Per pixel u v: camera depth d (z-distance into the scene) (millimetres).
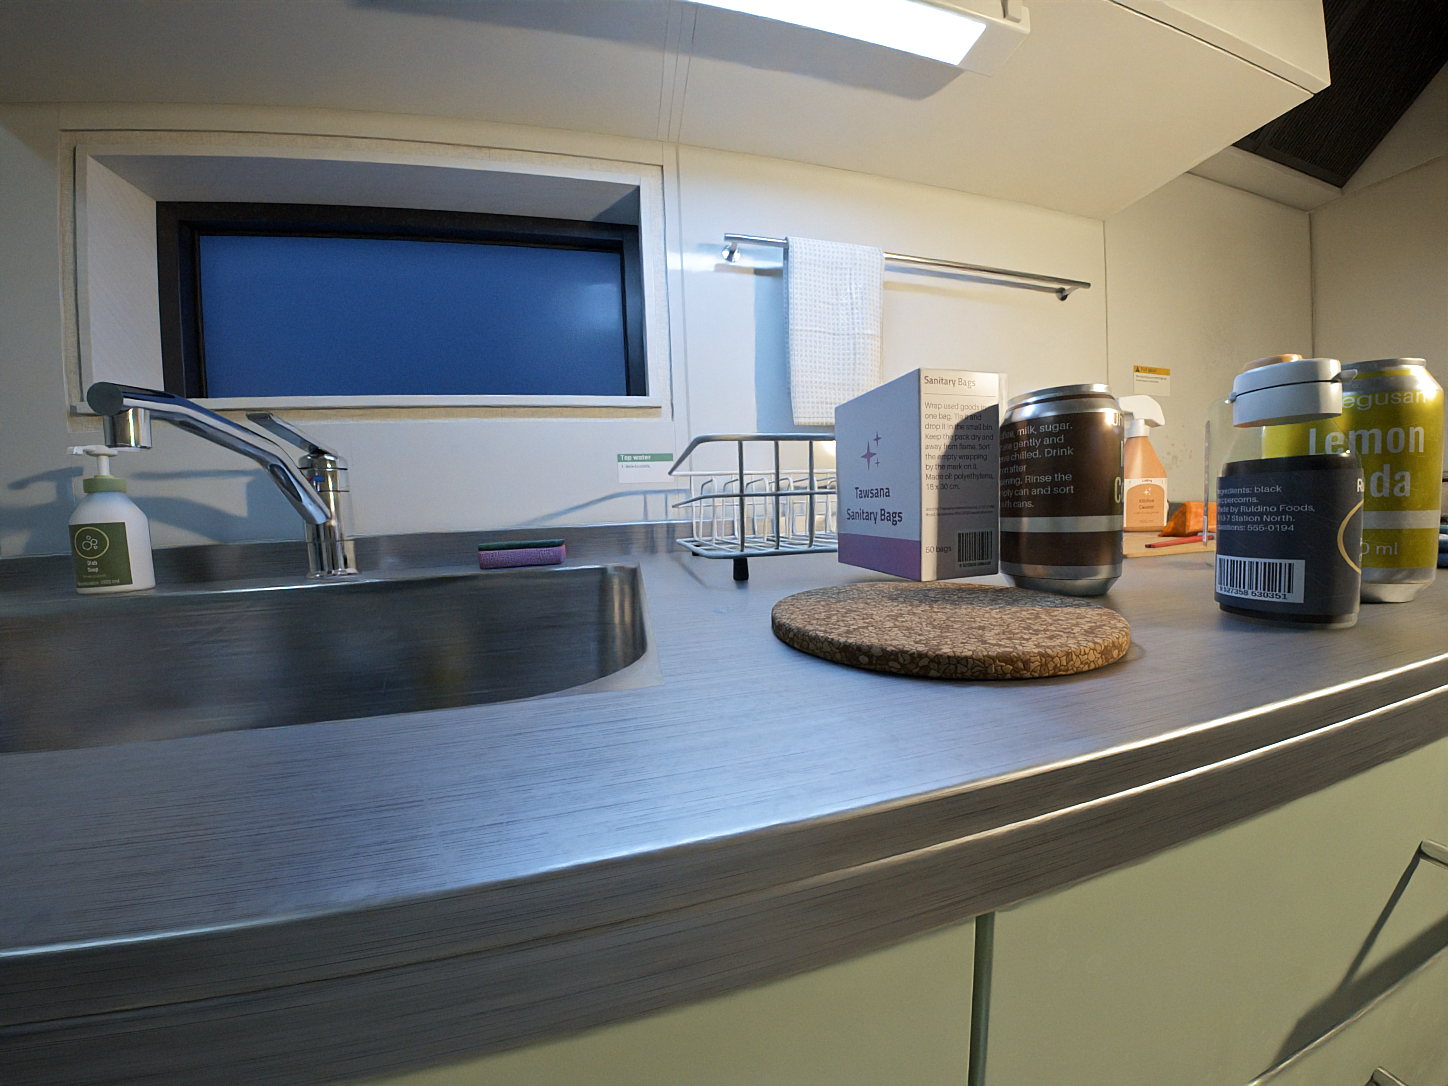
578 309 775
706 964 75
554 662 543
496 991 67
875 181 753
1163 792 100
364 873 68
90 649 427
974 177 760
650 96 586
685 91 582
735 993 96
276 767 99
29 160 474
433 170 601
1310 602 165
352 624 489
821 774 92
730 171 693
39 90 457
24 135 470
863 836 81
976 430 273
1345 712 118
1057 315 865
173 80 482
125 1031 54
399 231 686
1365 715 122
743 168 698
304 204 637
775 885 78
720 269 700
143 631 439
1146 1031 134
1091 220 872
